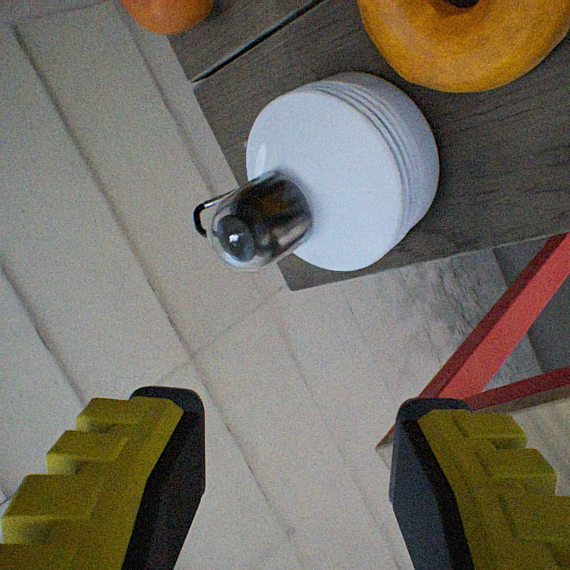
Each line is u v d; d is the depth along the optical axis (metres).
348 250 0.343
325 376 1.009
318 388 0.997
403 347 1.143
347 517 0.993
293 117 0.328
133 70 0.853
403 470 0.113
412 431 0.112
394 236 0.335
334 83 0.335
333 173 0.318
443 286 1.247
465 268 1.311
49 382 0.722
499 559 0.081
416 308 1.177
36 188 0.746
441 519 0.091
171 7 0.362
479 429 0.109
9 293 0.706
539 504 0.091
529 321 0.549
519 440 0.108
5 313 0.701
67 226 0.764
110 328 0.782
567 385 0.343
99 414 0.110
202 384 0.853
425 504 0.101
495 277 1.374
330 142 0.317
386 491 1.062
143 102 0.857
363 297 1.095
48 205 0.753
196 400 0.117
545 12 0.258
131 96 0.847
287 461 0.934
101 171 0.808
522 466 0.099
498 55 0.274
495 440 0.107
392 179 0.317
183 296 0.859
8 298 0.705
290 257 0.464
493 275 1.371
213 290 0.890
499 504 0.091
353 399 1.041
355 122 0.314
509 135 0.325
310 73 0.381
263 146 0.343
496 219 0.351
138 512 0.090
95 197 0.790
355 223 0.328
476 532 0.087
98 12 0.832
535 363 1.431
